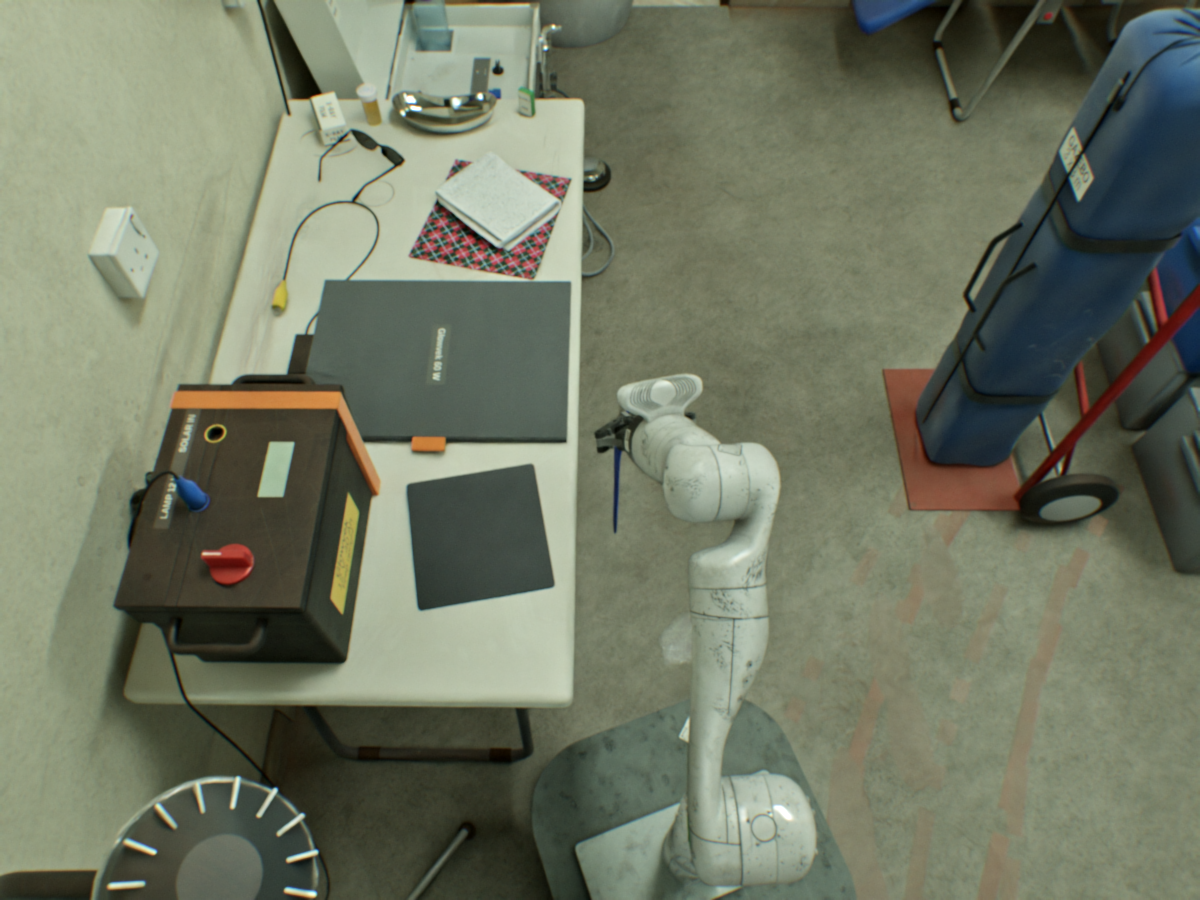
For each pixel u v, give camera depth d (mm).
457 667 1165
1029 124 2733
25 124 991
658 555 2022
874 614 1943
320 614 1051
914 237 2503
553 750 1807
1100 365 2271
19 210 981
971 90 2817
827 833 1443
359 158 1659
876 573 1992
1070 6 3029
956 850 1701
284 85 1802
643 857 1420
